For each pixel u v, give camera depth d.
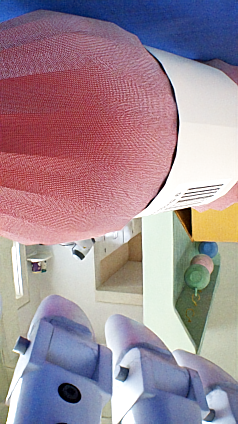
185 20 0.140
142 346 0.077
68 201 0.105
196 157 0.139
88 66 0.097
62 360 0.057
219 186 0.169
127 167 0.109
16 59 0.093
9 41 0.096
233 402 0.065
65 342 0.060
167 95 0.117
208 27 0.147
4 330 2.263
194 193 0.158
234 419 0.060
